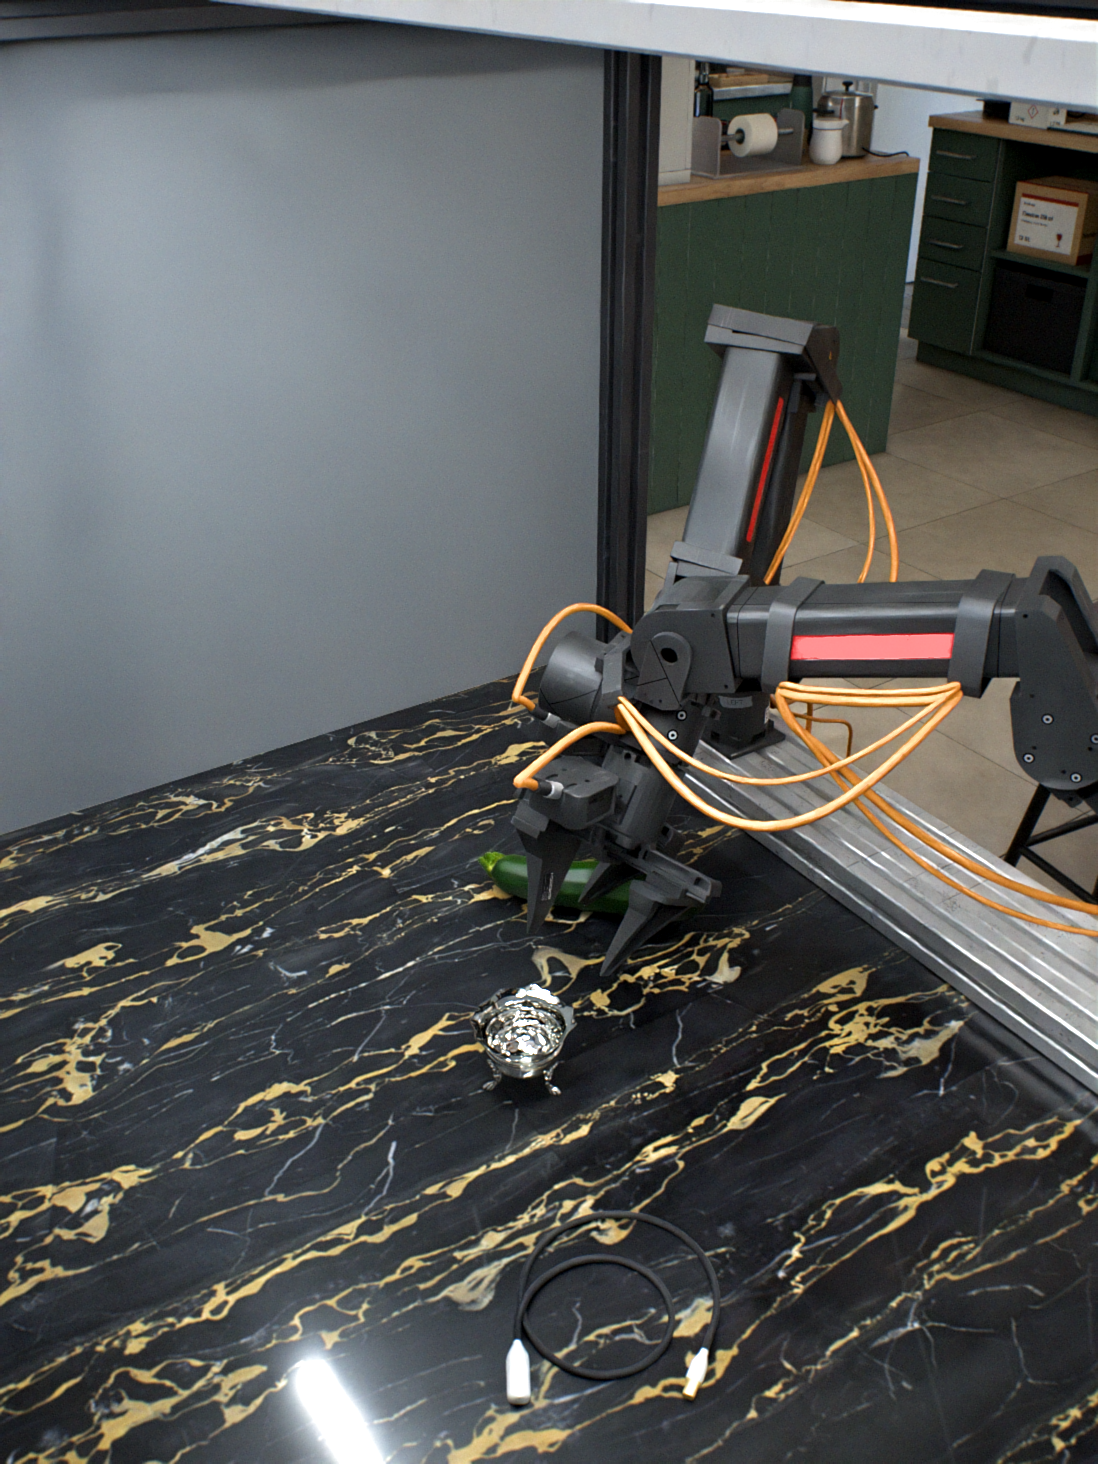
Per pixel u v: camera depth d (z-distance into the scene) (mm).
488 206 1285
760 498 1165
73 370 1141
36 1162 950
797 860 1230
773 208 3803
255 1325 840
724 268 3794
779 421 1162
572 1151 959
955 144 4866
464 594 1464
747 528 1148
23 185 1059
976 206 4871
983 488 4215
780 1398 798
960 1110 990
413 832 1289
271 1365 817
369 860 1251
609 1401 797
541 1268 876
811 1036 1056
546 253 1341
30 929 1167
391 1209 916
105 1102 998
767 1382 807
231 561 1297
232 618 1323
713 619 893
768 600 897
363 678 1439
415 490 1375
